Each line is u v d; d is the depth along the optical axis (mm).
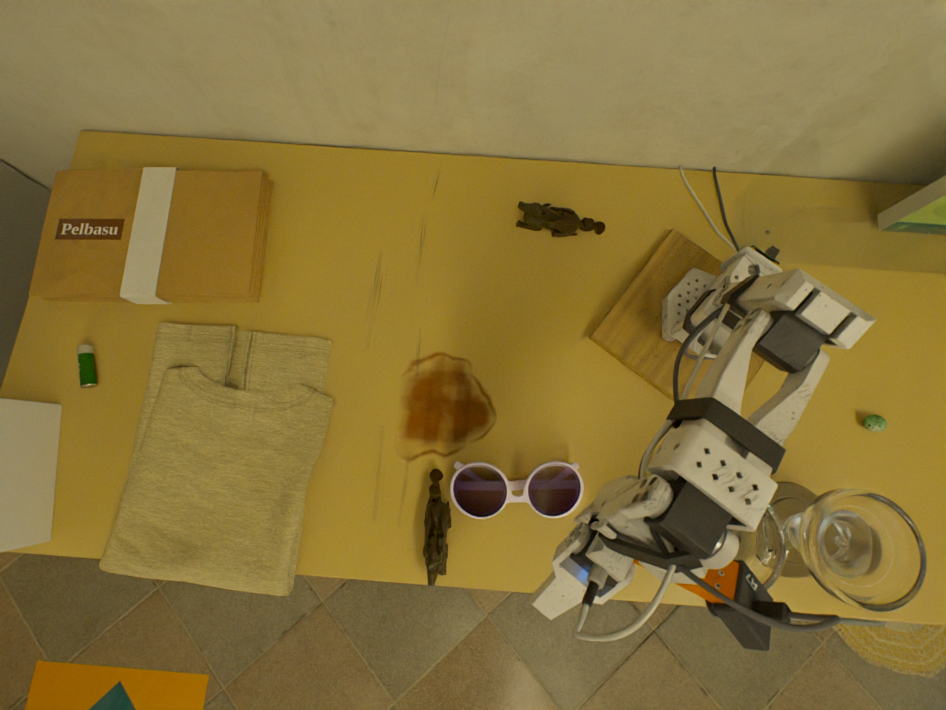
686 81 453
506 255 555
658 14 388
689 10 382
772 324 280
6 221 695
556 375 522
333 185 575
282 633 1249
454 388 517
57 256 522
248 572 457
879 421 492
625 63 438
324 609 1263
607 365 524
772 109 481
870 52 408
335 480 495
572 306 540
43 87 528
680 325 466
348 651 1240
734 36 402
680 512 232
